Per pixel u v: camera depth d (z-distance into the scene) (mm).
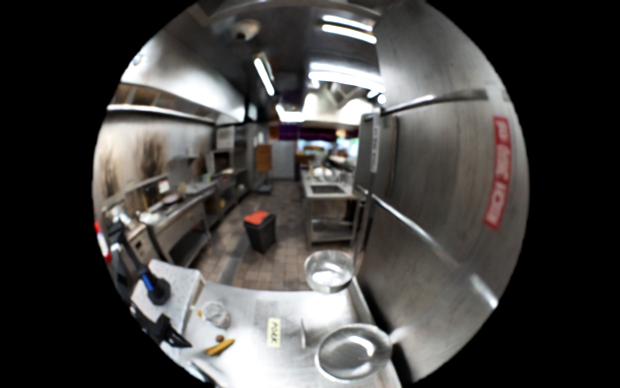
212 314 237
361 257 1594
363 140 261
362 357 84
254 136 3481
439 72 90
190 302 303
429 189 176
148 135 739
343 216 2158
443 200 144
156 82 280
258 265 1414
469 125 77
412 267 191
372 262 349
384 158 276
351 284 403
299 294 411
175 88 543
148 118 643
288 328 266
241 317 275
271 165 4104
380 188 296
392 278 244
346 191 1684
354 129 3079
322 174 2575
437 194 157
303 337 220
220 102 1438
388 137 263
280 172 5828
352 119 2357
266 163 3694
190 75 654
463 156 101
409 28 77
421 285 152
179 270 429
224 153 3174
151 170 909
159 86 339
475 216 80
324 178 2467
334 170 2673
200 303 262
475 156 79
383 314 229
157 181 1036
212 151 2532
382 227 321
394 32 124
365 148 266
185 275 421
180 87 602
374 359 70
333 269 305
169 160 1224
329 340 125
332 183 2061
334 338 129
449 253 67
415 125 193
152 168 925
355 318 300
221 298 324
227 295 346
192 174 1921
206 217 1969
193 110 1447
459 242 101
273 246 1795
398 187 264
